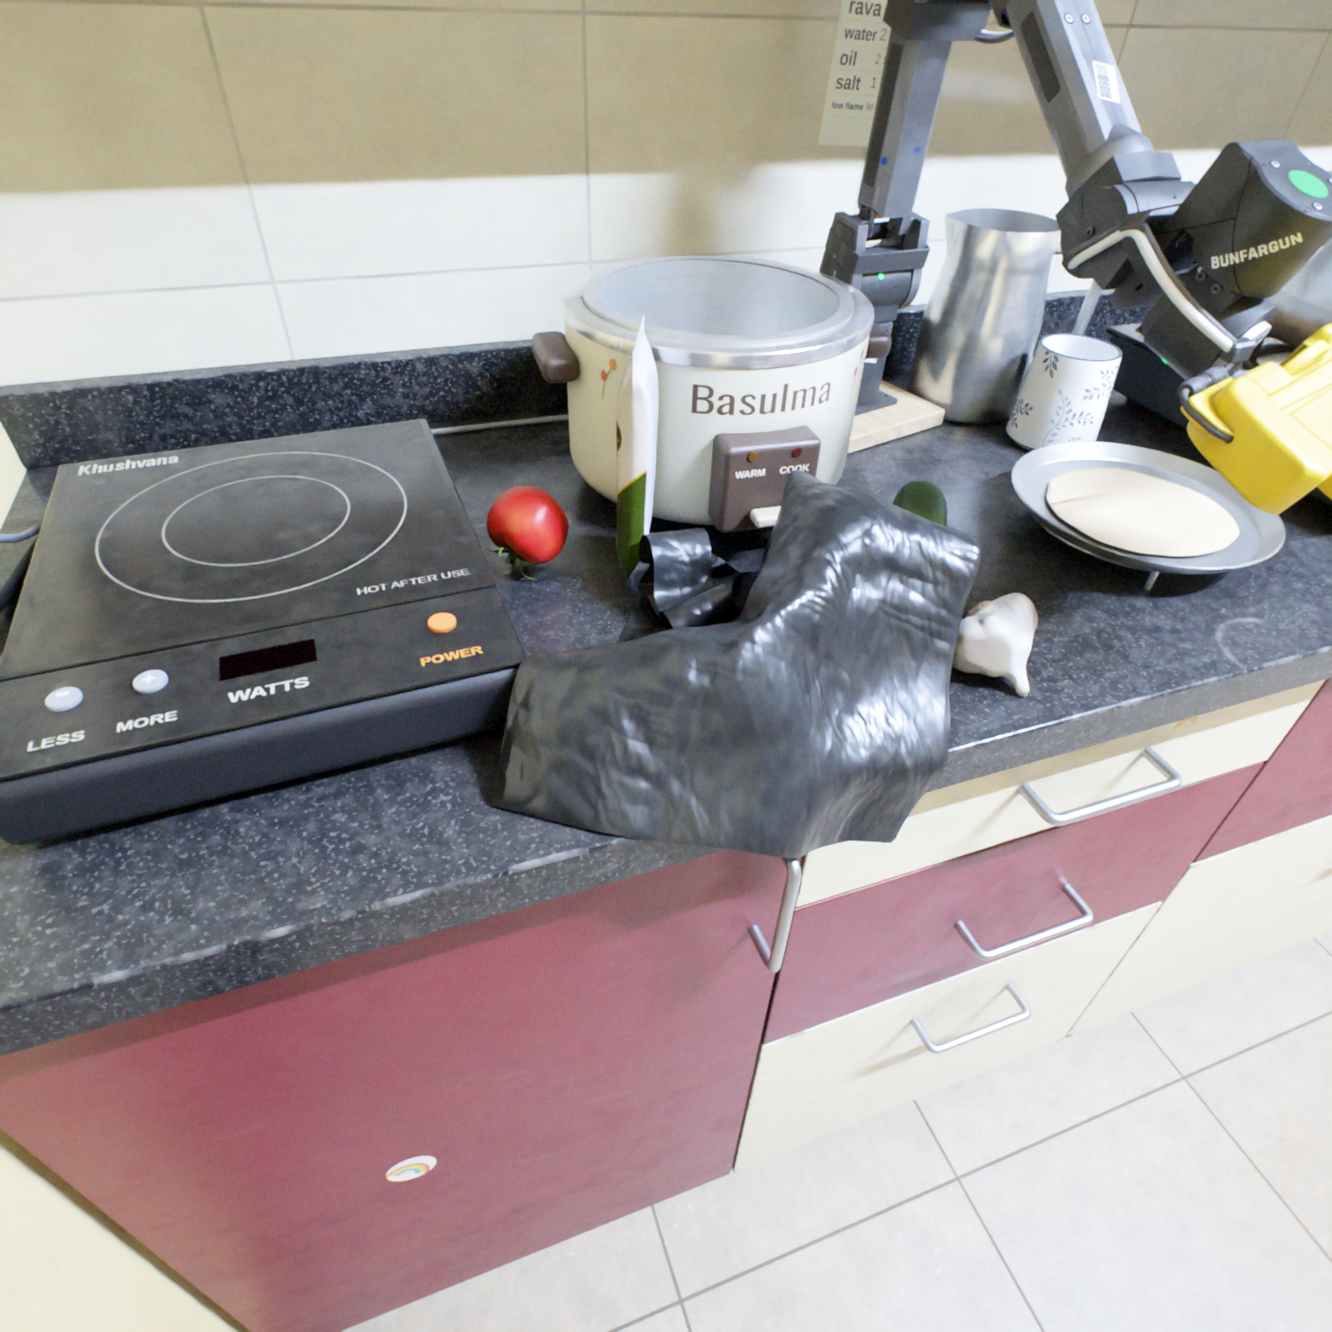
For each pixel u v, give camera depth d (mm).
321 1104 600
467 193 768
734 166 834
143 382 755
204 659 480
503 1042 636
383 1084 613
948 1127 1170
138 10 620
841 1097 1004
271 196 718
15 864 442
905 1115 1180
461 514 612
